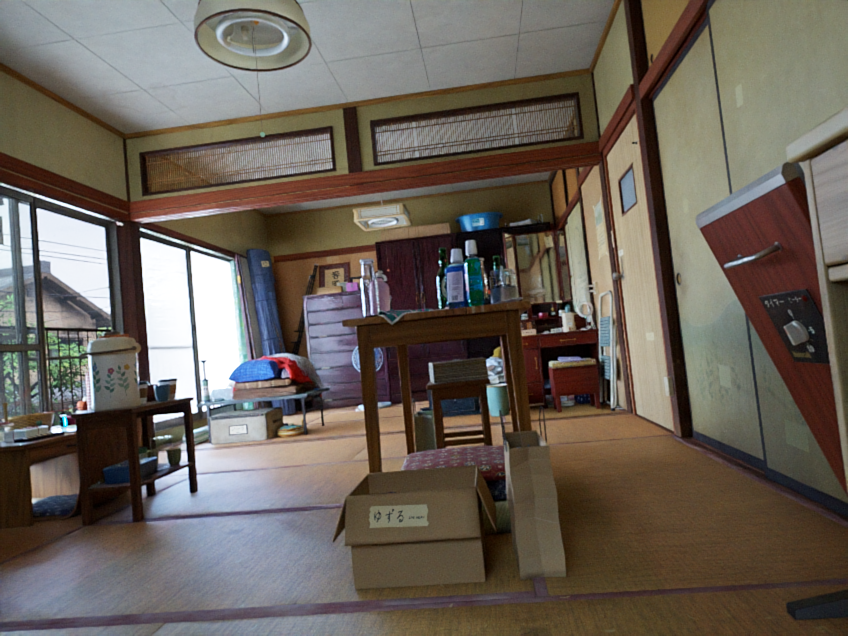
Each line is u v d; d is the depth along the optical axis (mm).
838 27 1391
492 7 3105
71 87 3505
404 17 3116
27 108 3350
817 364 947
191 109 3961
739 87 1915
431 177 4011
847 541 1398
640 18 2937
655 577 1306
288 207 6739
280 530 1961
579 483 2180
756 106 1818
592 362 4191
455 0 3008
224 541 1898
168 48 3188
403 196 6759
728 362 2316
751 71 1826
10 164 3156
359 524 1373
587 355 4873
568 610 1191
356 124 4083
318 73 3637
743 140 1926
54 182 3475
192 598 1449
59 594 1567
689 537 1526
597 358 4535
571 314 4546
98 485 2328
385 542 1346
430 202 6799
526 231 6088
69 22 2870
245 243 6305
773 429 1927
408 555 1392
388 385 6315
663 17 2635
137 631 1293
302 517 2095
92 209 3860
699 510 1734
